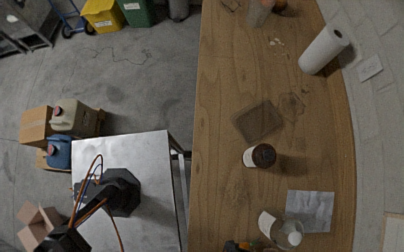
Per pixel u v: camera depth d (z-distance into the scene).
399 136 0.334
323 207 0.559
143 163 0.667
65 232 0.233
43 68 1.687
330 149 0.612
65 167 1.017
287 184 0.583
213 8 0.765
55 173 1.408
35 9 1.283
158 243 0.596
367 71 0.450
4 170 1.381
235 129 0.627
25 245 0.977
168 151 0.679
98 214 0.614
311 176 0.588
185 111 1.563
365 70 0.459
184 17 1.792
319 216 0.552
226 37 0.721
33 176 1.388
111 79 1.635
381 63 0.385
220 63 0.688
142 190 0.643
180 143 1.498
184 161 1.464
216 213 0.560
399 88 0.331
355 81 0.526
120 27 1.748
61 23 1.863
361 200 0.459
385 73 0.378
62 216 1.314
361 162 0.488
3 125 1.510
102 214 0.615
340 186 0.565
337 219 0.545
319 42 0.531
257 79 0.674
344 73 0.586
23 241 0.986
